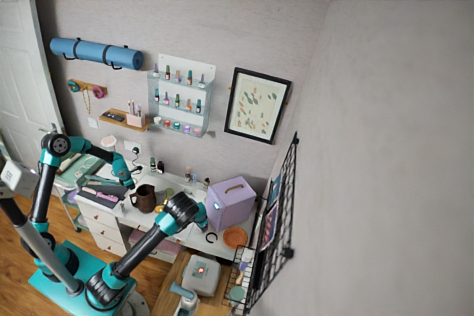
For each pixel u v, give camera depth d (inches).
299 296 14.42
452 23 6.50
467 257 4.33
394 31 11.04
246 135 55.14
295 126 40.53
